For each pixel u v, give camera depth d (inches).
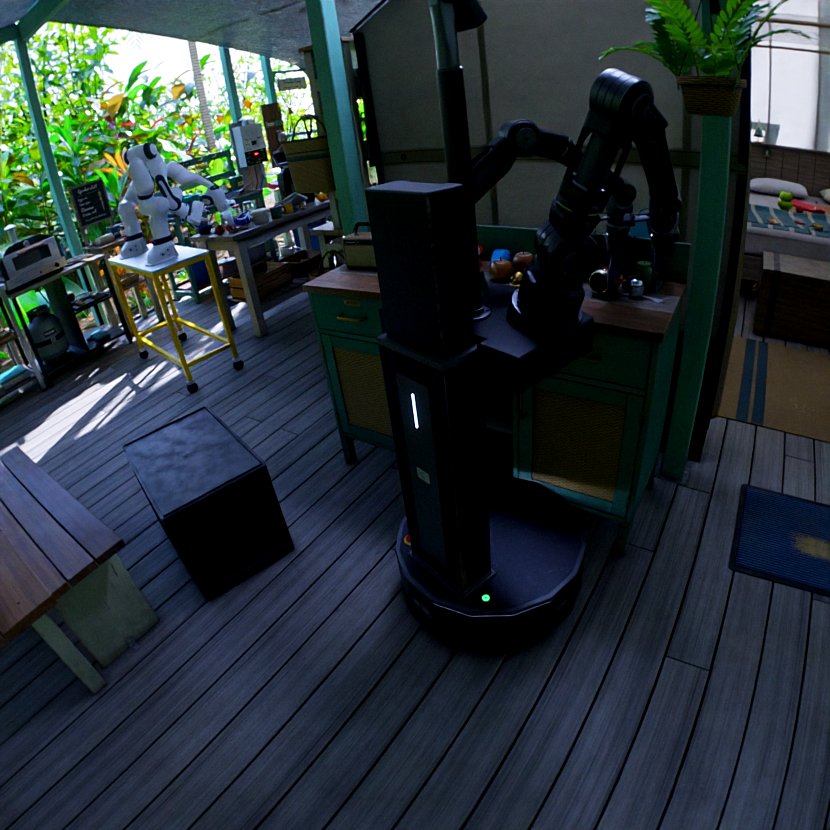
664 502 76.20
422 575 58.96
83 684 59.66
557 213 36.79
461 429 44.84
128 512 90.26
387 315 44.90
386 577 71.87
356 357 79.70
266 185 222.27
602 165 32.82
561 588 54.76
